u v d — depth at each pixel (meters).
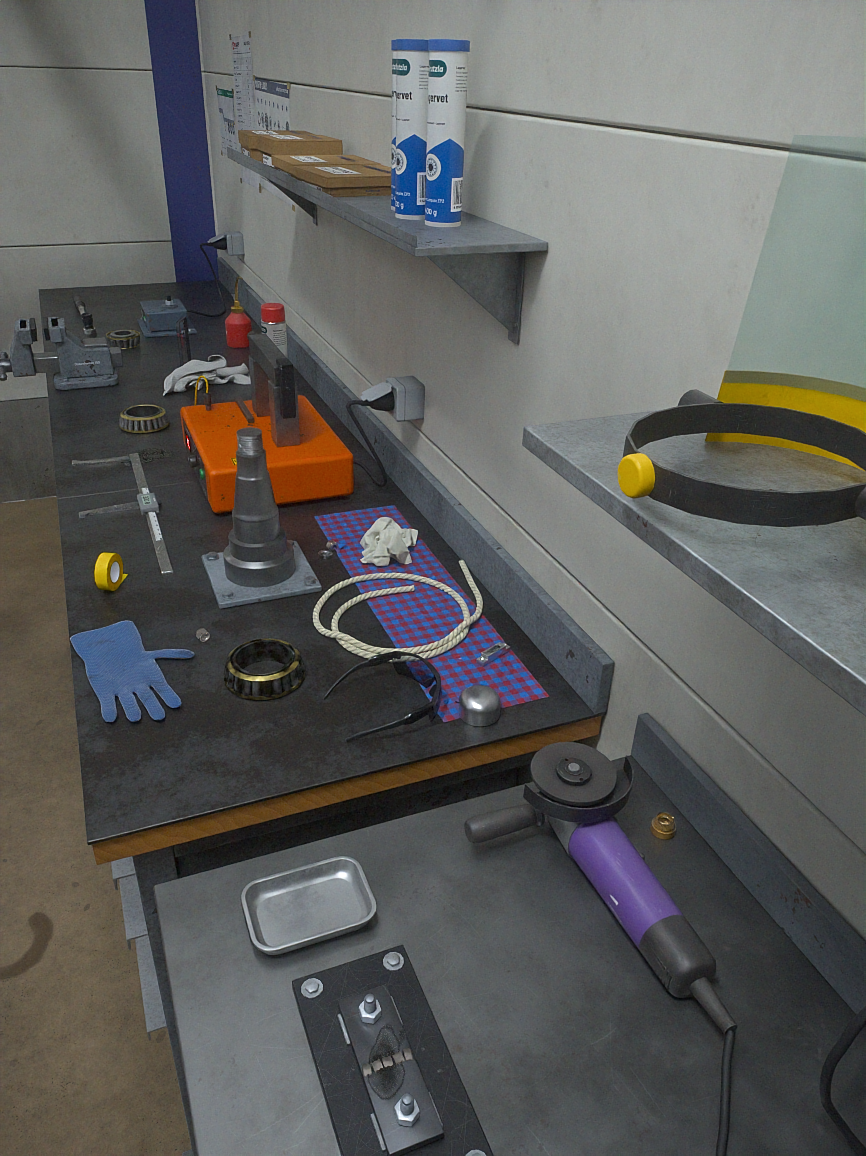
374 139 1.778
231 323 2.777
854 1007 0.880
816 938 0.916
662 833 1.068
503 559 1.484
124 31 3.172
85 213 3.404
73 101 3.216
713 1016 0.842
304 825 1.270
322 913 0.962
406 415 1.761
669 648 1.112
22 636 2.962
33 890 2.071
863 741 0.839
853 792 0.862
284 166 1.734
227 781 1.138
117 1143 1.597
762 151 0.835
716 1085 0.815
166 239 3.555
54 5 3.062
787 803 0.954
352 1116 0.770
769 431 0.751
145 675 1.311
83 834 2.223
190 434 1.907
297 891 0.986
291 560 1.557
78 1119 1.631
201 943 0.930
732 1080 0.820
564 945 0.940
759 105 0.828
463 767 1.231
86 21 3.117
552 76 1.143
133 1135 1.610
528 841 1.065
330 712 1.263
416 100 1.269
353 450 2.110
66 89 3.191
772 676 0.943
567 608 1.347
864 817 0.854
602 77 1.045
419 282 1.682
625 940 0.948
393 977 0.888
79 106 3.230
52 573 3.323
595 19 1.039
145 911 1.167
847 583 0.584
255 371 1.935
